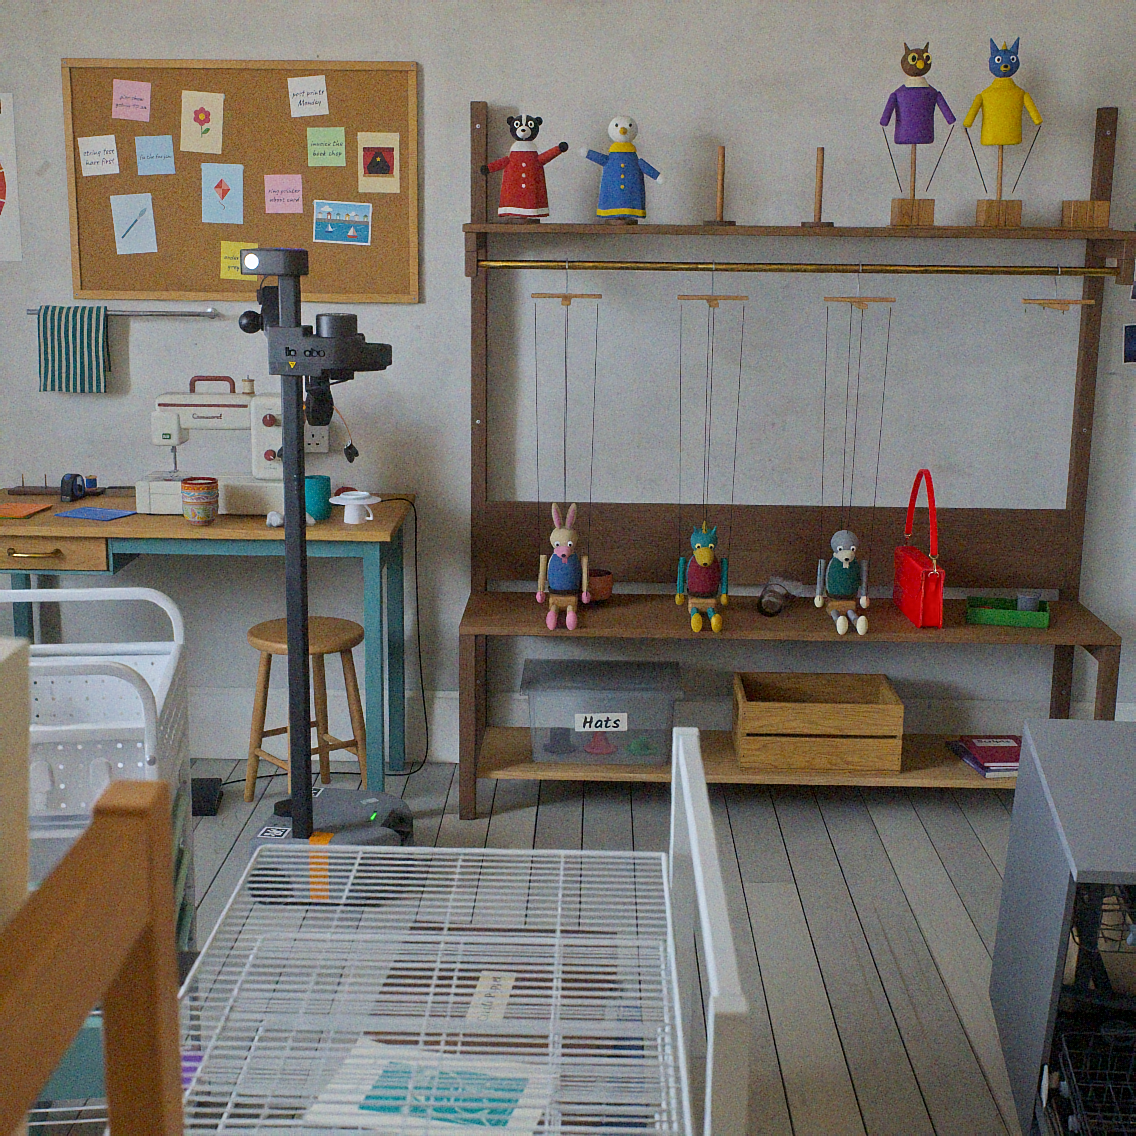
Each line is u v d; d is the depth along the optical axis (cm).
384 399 435.8
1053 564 433.3
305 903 363.4
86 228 426.9
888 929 353.6
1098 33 411.4
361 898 359.3
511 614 414.0
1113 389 430.4
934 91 395.8
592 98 417.8
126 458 440.9
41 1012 65.2
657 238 425.0
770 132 418.6
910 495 437.8
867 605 415.3
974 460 435.4
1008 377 430.4
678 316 429.1
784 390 432.6
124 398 437.4
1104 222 400.0
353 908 152.4
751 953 341.5
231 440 439.1
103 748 222.4
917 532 432.3
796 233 392.1
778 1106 283.7
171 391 436.7
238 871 380.2
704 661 449.1
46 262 430.2
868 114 417.0
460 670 404.6
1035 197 420.4
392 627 439.4
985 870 385.6
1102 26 411.1
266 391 436.1
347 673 412.9
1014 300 426.1
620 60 415.7
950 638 399.7
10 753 78.0
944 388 431.5
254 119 420.0
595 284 427.9
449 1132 150.2
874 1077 293.5
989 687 448.7
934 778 411.5
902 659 447.6
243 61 416.4
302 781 354.9
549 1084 122.6
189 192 424.3
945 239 423.2
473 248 394.7
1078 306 426.0
